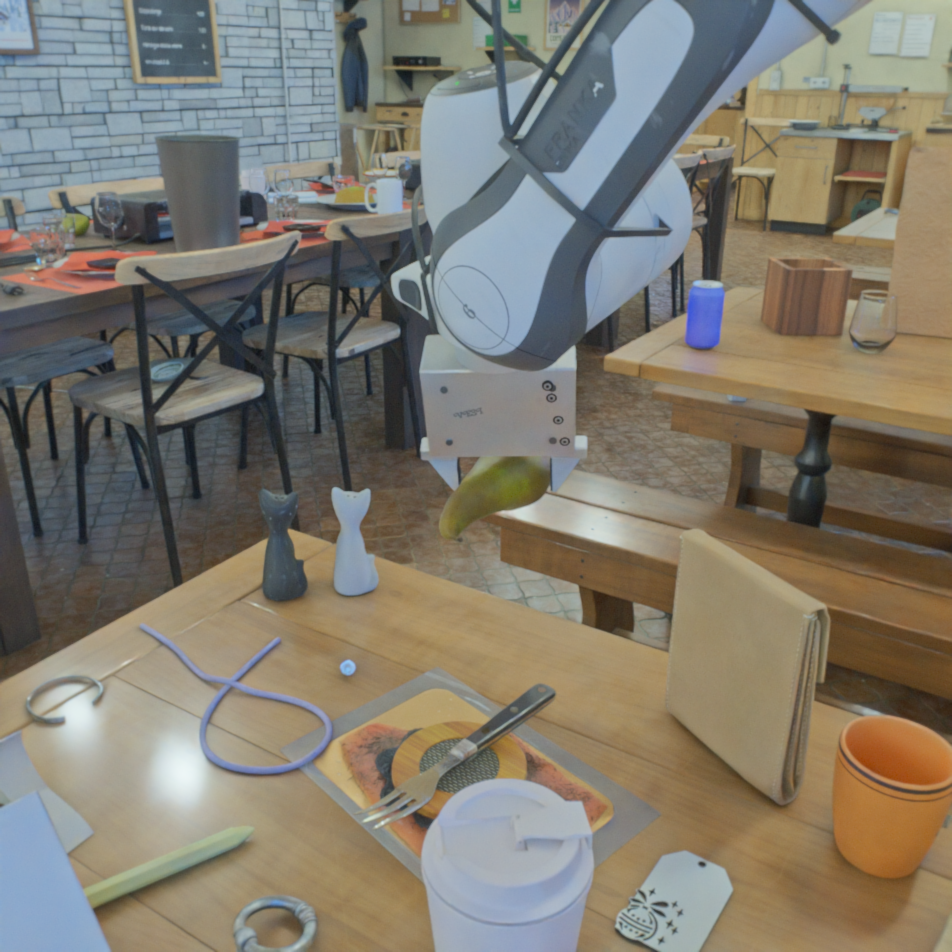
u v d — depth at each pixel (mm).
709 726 736
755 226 8121
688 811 687
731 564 680
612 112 419
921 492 3023
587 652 873
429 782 674
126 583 2449
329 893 616
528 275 480
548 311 490
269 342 2468
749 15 376
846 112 7780
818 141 7434
